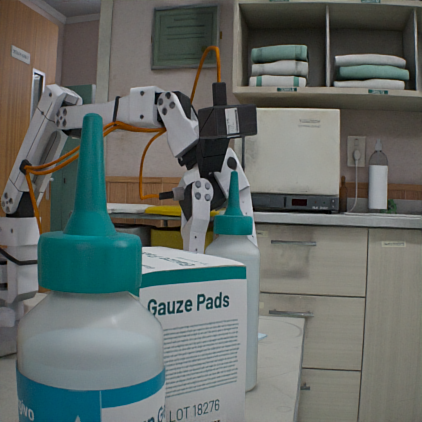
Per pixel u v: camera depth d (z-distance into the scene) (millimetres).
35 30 3511
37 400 140
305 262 1743
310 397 1740
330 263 1724
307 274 1741
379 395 1687
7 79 3193
